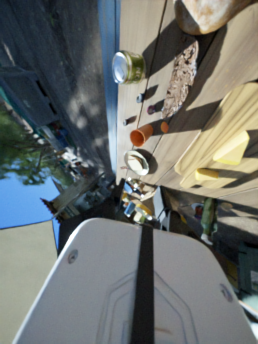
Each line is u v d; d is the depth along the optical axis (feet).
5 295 2.499
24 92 6.743
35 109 7.879
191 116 0.866
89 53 3.162
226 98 0.621
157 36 0.660
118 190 0.329
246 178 0.893
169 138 1.162
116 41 1.490
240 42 0.479
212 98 0.699
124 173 2.777
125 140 1.742
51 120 9.102
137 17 0.651
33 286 3.180
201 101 0.751
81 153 13.427
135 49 0.787
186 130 0.975
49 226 6.767
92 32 2.663
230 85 0.602
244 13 0.420
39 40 4.163
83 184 17.606
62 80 5.140
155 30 0.643
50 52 4.260
